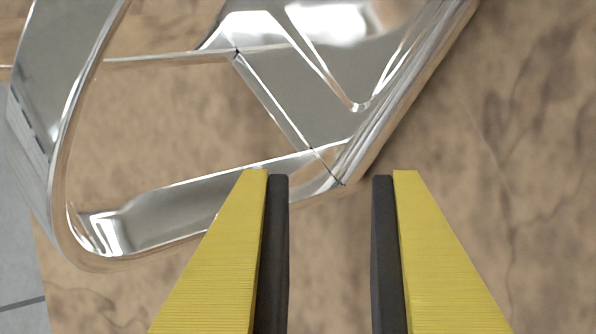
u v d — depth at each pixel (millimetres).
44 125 135
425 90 242
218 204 201
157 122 276
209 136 269
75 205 170
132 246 176
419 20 227
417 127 244
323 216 257
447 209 242
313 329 261
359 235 253
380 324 89
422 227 96
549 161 231
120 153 282
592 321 230
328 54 237
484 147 237
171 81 273
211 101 268
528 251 235
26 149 140
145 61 218
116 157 283
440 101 241
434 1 225
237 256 92
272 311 88
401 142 246
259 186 104
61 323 297
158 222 185
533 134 232
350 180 240
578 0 225
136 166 280
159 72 274
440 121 241
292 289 263
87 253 161
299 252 261
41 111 134
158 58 222
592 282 229
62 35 129
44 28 130
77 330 295
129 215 181
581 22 225
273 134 261
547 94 229
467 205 240
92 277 290
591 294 229
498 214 237
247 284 87
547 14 228
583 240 229
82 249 158
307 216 259
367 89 234
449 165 241
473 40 236
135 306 285
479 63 236
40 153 138
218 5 264
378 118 233
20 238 1498
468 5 224
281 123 244
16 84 136
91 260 163
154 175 278
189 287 87
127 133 280
